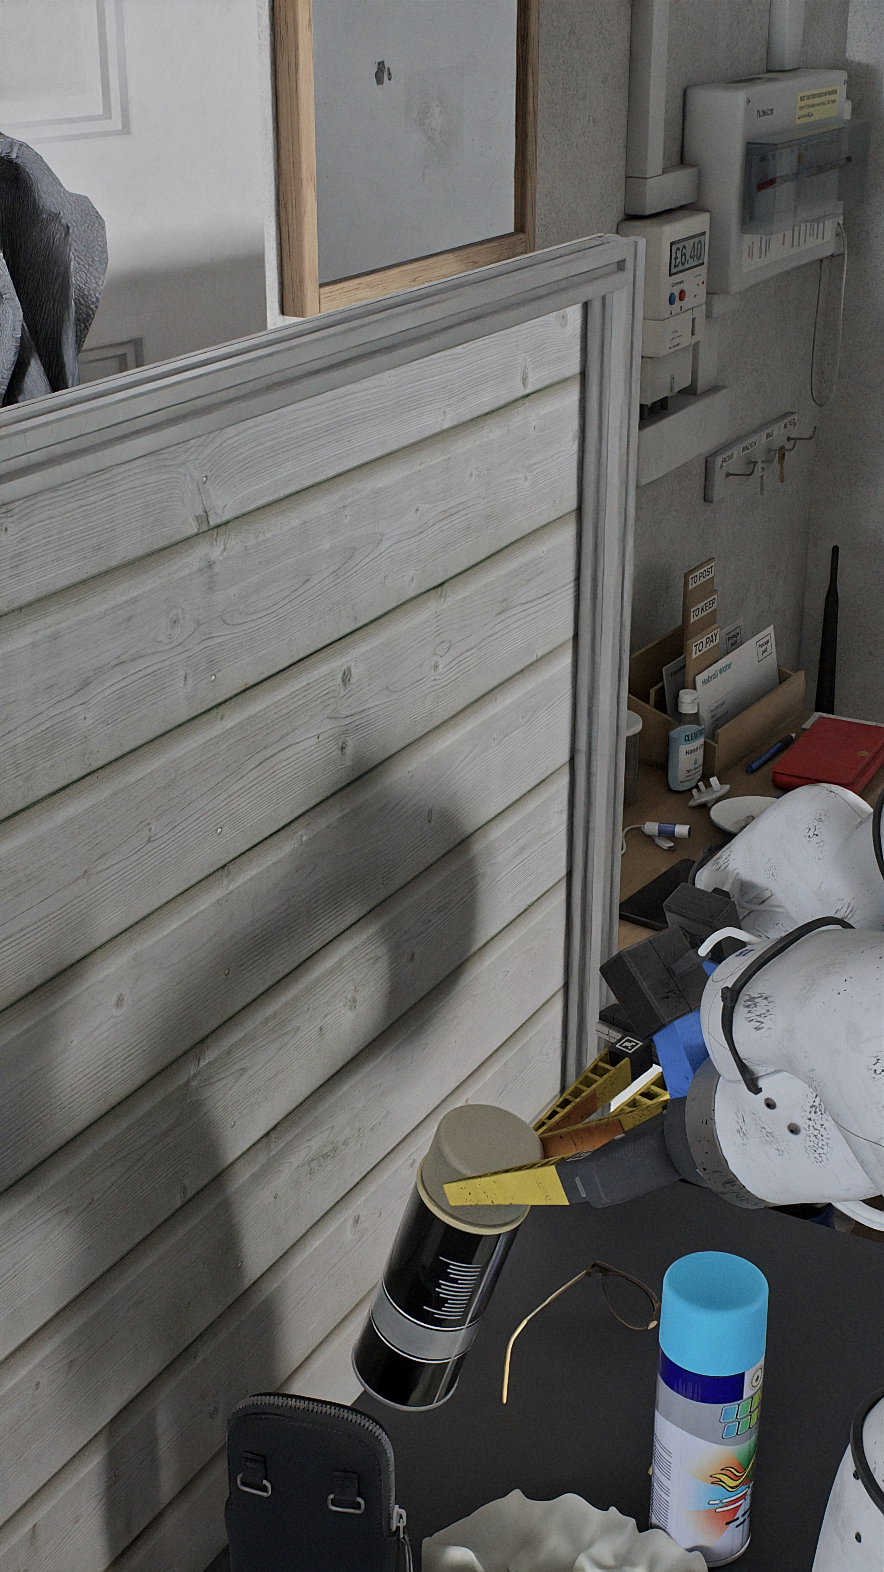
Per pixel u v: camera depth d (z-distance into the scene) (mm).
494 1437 1357
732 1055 875
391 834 1275
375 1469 1113
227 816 1102
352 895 1245
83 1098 1035
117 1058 1055
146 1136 1094
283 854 1163
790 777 2302
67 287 1071
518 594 1368
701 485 2583
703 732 2300
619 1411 1381
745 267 2365
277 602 1104
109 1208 1076
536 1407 1385
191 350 1310
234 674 1080
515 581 1360
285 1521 1139
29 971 974
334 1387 1360
